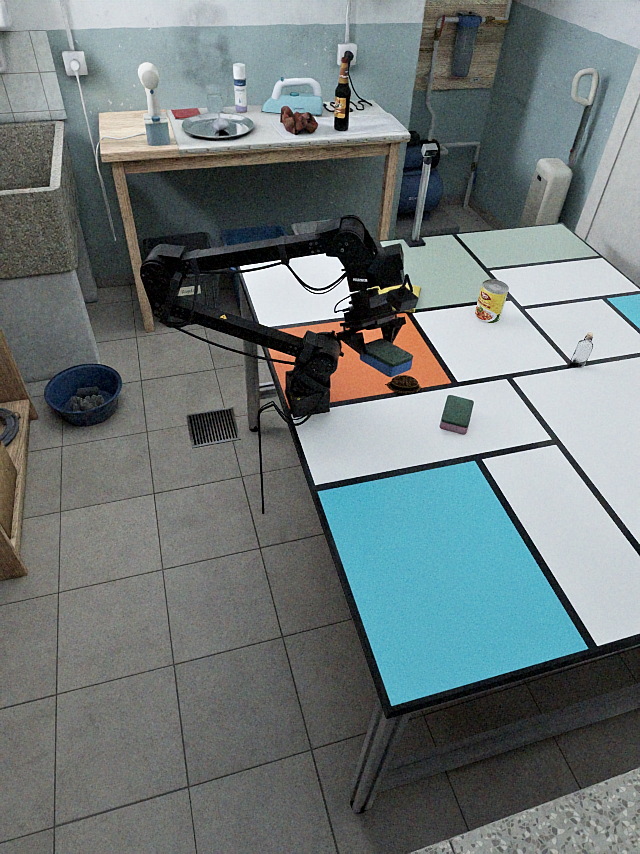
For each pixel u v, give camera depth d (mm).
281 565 1994
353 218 1110
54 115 2536
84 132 2624
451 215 3967
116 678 1703
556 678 1755
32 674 1700
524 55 3253
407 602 1059
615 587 1097
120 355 2759
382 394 1458
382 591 1072
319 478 1257
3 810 1457
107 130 2426
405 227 3681
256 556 2015
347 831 1459
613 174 2159
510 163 3554
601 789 755
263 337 1280
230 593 1912
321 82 2761
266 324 1649
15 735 1582
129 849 1413
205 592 1911
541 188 2999
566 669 1777
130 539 2043
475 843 708
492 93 3603
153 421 2458
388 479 1263
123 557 1991
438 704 998
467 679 964
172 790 1507
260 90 2710
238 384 2646
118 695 1669
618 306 1793
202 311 1260
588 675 1765
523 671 977
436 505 1218
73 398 2431
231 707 1660
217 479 2250
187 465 2294
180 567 1972
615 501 1245
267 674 1730
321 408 1389
